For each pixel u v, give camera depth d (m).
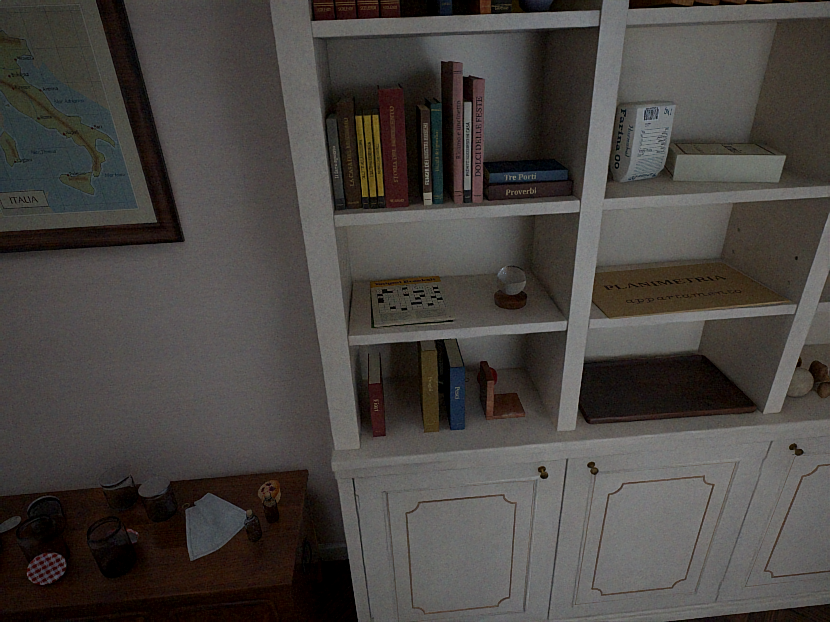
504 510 1.444
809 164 1.192
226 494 1.647
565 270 1.215
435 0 1.004
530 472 1.387
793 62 1.216
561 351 1.285
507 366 1.647
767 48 1.282
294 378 1.615
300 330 1.541
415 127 1.297
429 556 1.504
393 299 1.332
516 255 1.477
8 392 1.553
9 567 1.438
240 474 1.770
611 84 0.989
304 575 1.616
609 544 1.547
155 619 1.416
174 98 1.233
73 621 1.380
